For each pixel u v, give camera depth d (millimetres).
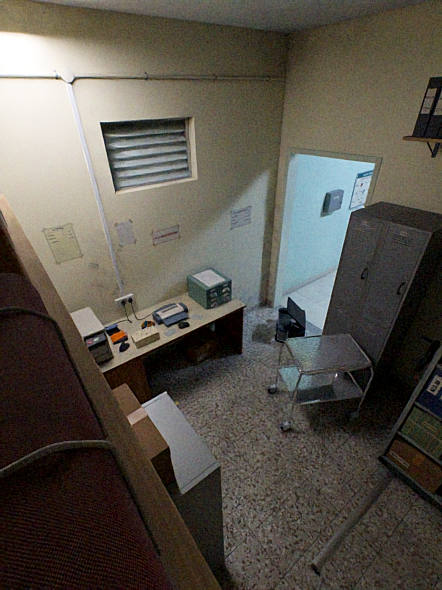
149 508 307
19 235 975
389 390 3055
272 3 1817
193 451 1234
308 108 2772
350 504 2209
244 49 2474
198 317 2931
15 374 176
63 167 2089
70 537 110
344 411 2865
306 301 4437
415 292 2320
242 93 2643
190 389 3134
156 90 2219
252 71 2605
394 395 3002
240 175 3043
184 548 278
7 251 333
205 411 2907
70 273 2459
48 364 190
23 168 1957
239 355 3533
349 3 1865
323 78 2564
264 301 4329
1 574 100
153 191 2564
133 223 2589
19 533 110
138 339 2556
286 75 2828
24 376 176
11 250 336
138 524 132
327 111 2640
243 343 3706
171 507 307
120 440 370
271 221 3644
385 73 2193
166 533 289
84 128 2058
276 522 2127
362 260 2391
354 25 2239
